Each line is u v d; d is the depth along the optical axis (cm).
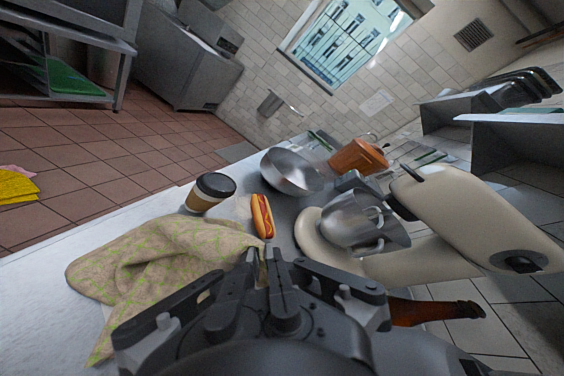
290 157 63.4
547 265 29.2
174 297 9.6
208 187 25.4
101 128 130.1
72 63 151.8
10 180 80.9
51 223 79.9
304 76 198.4
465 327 36.6
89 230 22.0
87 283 17.1
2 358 13.7
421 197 30.7
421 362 16.1
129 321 7.9
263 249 16.3
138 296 17.8
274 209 47.3
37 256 18.2
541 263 29.1
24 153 92.2
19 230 72.9
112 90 165.4
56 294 17.2
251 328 7.0
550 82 63.7
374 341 19.4
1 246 67.8
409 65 167.8
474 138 62.8
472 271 35.1
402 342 18.1
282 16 175.3
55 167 95.9
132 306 17.1
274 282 9.3
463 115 63.9
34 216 78.3
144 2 144.7
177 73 170.2
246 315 7.7
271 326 6.9
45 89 106.7
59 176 94.1
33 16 79.0
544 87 64.0
